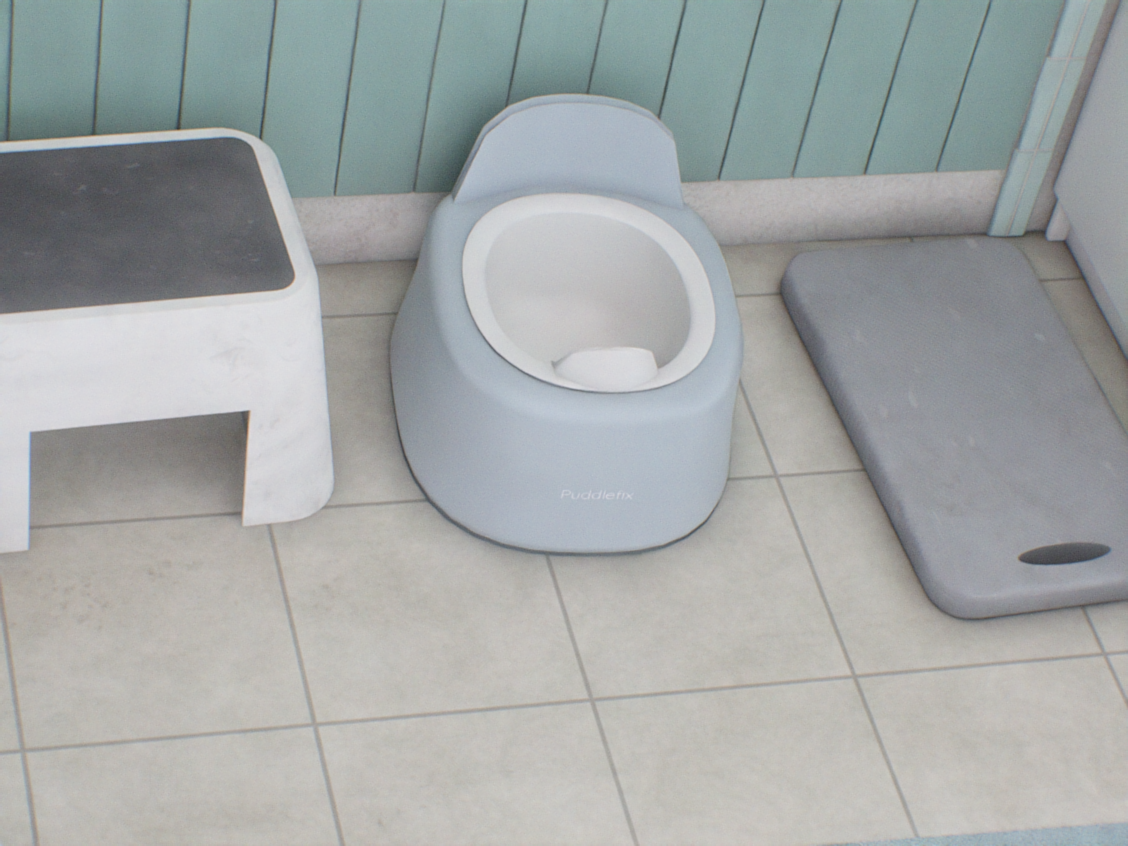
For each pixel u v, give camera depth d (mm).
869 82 2711
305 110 2576
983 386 2690
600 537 2498
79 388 2337
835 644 2485
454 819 2294
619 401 2427
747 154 2740
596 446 2433
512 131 2550
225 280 2359
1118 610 2565
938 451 2620
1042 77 2757
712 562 2530
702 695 2423
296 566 2453
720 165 2743
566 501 2469
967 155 2809
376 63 2557
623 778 2349
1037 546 2555
